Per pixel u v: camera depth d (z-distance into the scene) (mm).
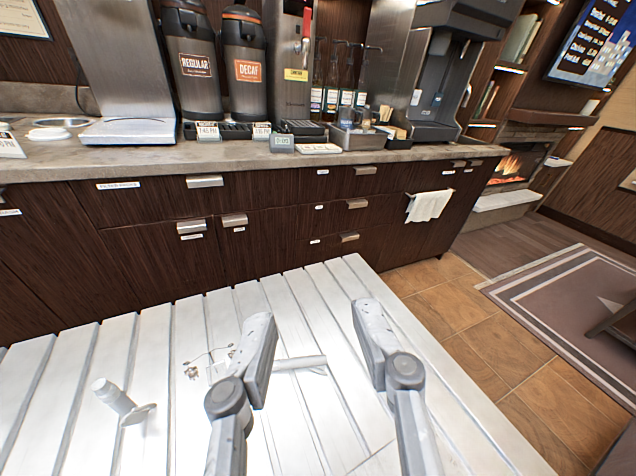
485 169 1340
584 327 1446
